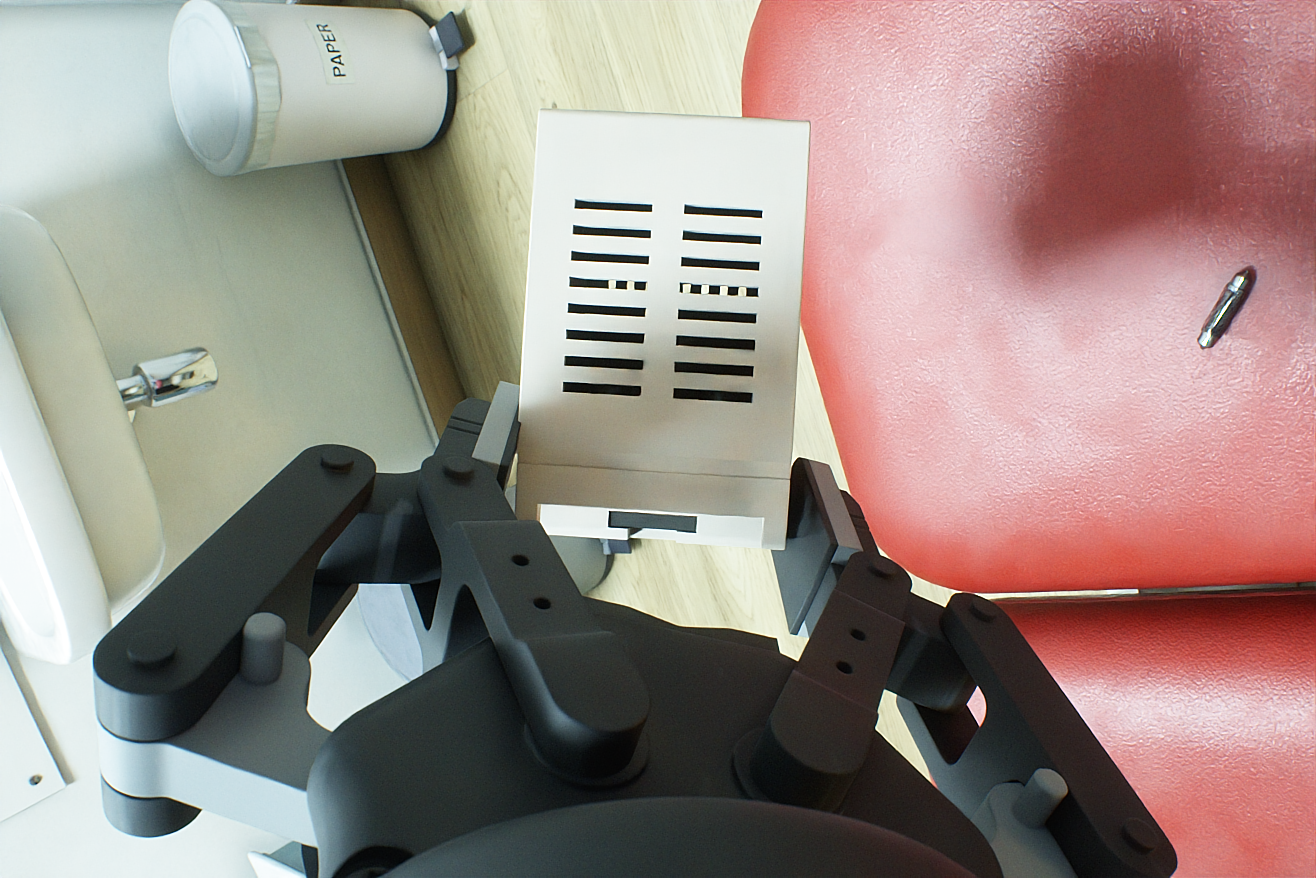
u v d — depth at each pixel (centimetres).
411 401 161.6
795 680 10.9
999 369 38.5
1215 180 30.9
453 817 8.7
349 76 128.0
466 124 146.1
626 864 6.1
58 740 112.0
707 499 16.7
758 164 16.5
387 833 8.3
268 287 143.7
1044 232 35.4
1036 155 34.6
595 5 122.7
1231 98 29.8
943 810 10.8
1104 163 33.2
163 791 9.4
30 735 109.0
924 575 45.9
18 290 82.8
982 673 13.9
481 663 10.8
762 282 16.5
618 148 16.6
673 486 16.7
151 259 130.0
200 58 118.3
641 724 9.5
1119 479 36.7
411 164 158.1
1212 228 31.5
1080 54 32.4
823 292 43.1
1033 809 11.7
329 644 143.5
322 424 147.9
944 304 39.2
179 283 132.8
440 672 10.5
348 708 144.3
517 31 132.9
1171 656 39.2
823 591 16.2
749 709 11.4
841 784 9.8
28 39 119.3
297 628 12.0
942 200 37.7
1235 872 38.5
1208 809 38.5
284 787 9.1
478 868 6.3
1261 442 32.7
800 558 17.5
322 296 150.9
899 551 45.7
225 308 137.9
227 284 138.6
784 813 6.6
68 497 82.1
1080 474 37.7
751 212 21.9
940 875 6.6
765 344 16.5
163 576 125.6
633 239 16.6
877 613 13.3
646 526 17.8
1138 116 31.9
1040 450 38.5
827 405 46.6
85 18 125.7
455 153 150.0
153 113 132.4
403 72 135.5
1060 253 35.3
